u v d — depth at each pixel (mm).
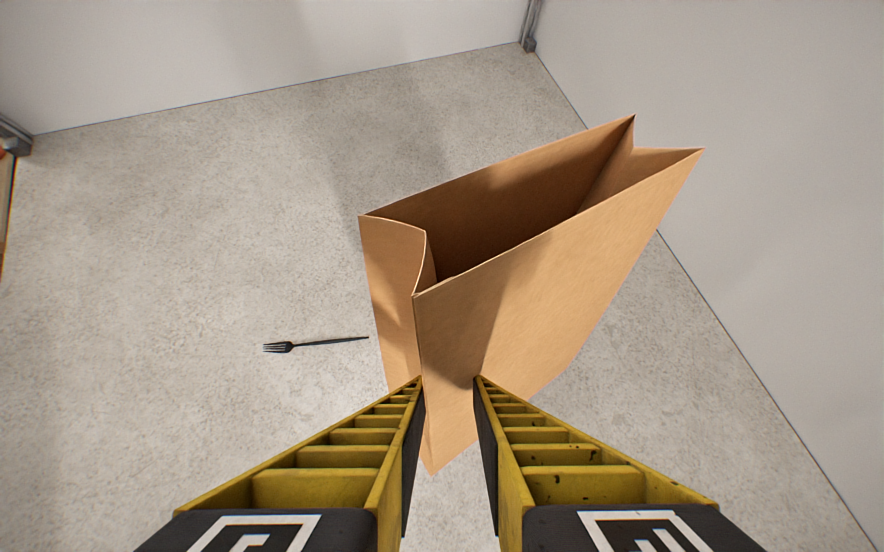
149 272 610
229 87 769
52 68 626
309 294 613
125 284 599
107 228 639
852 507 523
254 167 715
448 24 823
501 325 147
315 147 747
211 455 505
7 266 598
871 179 391
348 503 71
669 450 547
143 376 542
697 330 632
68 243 623
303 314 598
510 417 109
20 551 448
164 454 501
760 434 565
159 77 701
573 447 85
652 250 695
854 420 483
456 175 740
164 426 516
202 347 565
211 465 500
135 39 632
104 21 594
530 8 838
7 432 500
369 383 559
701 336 628
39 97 658
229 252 635
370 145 759
